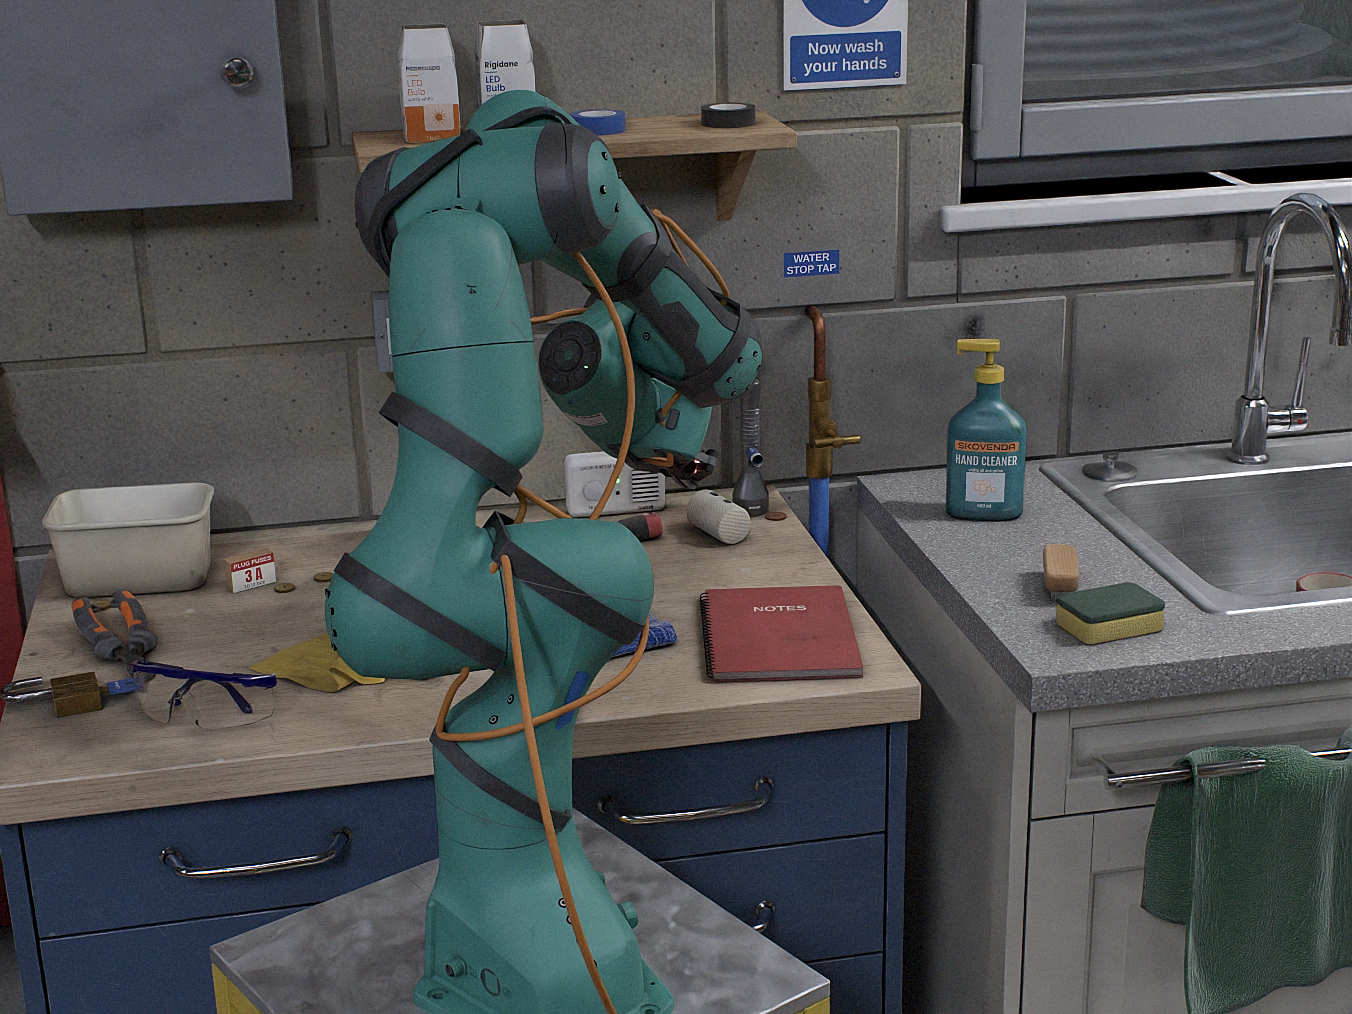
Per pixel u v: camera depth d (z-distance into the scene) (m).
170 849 1.832
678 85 2.249
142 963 1.870
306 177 2.199
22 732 1.836
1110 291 2.454
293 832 1.855
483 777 1.499
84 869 1.824
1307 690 2.022
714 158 2.287
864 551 2.459
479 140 1.524
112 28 2.019
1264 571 2.481
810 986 1.585
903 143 2.332
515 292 1.473
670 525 2.311
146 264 2.201
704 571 2.174
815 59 2.268
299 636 2.030
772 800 1.950
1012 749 1.979
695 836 1.947
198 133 2.072
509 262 1.475
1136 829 2.039
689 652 1.971
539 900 1.528
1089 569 2.156
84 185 2.067
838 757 1.949
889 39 2.278
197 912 1.863
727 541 2.242
